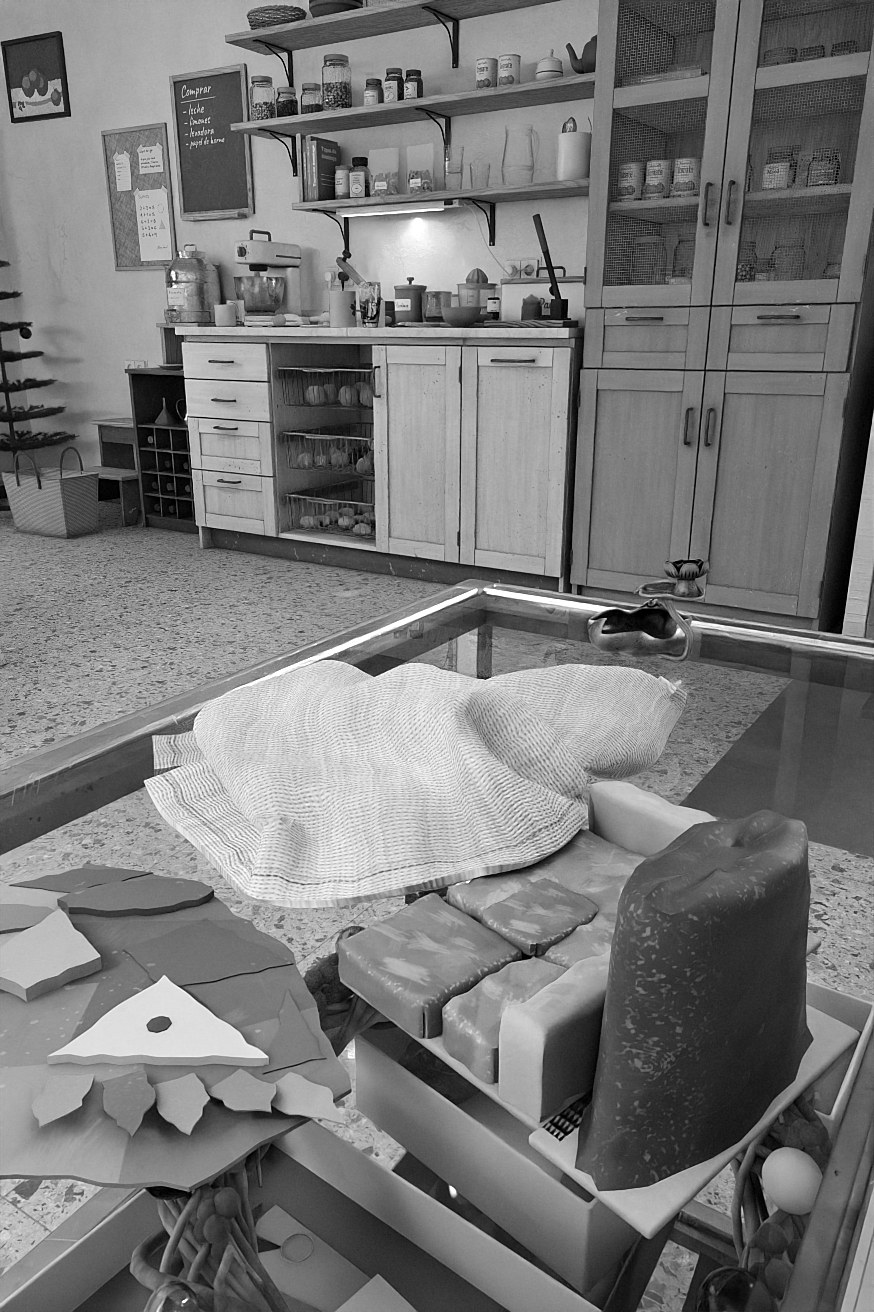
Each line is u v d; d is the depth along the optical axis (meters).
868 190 2.594
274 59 4.112
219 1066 0.301
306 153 3.892
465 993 0.310
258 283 4.008
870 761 2.194
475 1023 0.296
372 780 0.417
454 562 3.566
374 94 3.744
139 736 0.547
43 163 4.984
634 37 3.015
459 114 3.714
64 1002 0.329
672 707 0.523
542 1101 0.279
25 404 5.534
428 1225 0.563
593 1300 0.820
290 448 3.871
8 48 4.879
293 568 3.939
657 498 3.121
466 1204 0.859
